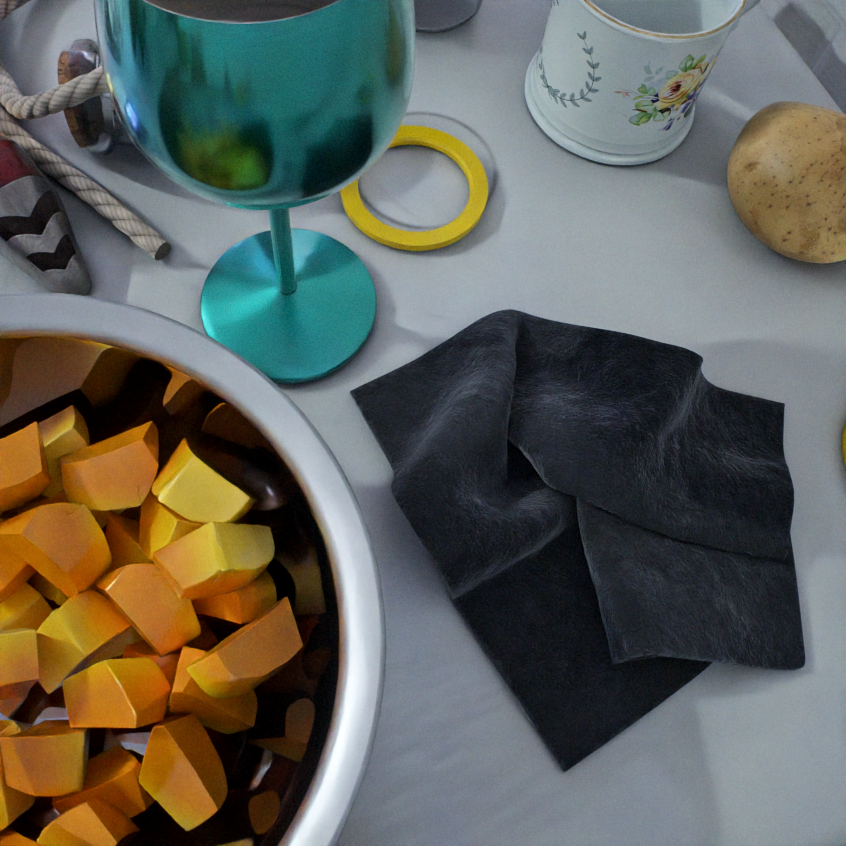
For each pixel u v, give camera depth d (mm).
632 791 346
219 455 335
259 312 397
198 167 252
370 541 288
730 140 476
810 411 417
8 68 456
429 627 364
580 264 437
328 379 403
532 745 350
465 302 423
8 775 288
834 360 429
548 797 343
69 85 380
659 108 428
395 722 349
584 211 450
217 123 235
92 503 315
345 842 331
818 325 436
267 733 318
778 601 376
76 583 310
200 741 307
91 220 424
